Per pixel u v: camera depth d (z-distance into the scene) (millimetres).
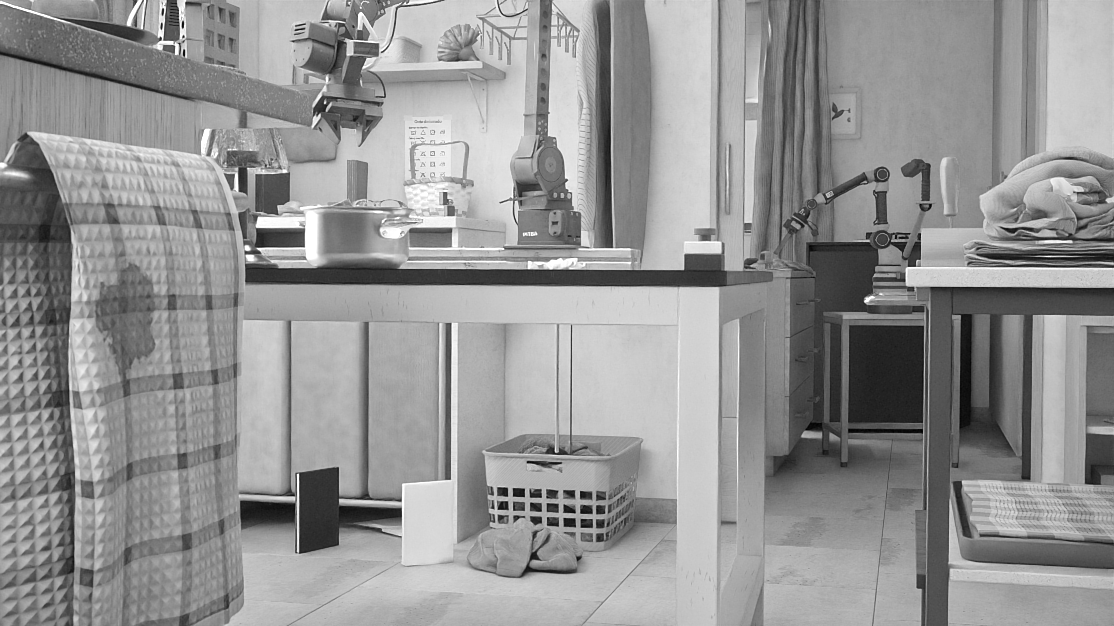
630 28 3858
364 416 4015
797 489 4899
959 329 5442
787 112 7264
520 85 4297
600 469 3758
